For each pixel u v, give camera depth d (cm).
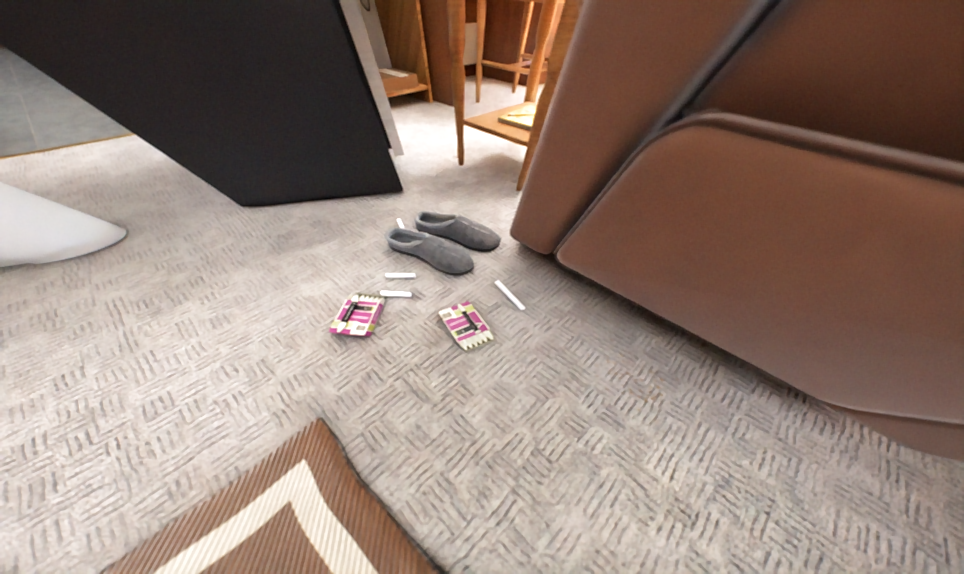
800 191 15.3
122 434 31.5
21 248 44.3
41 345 38.4
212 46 32.6
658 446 32.2
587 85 19.6
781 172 15.2
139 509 27.3
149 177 68.7
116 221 56.9
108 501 27.6
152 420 32.5
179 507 27.4
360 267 50.1
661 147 18.4
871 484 30.3
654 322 43.8
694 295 26.1
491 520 27.4
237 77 36.2
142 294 44.7
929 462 31.9
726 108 16.7
